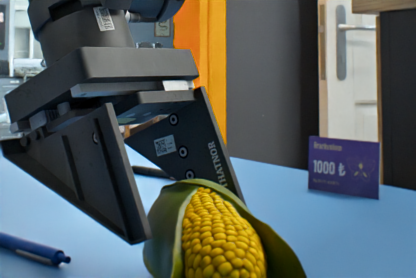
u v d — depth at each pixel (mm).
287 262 338
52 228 588
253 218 357
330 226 602
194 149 473
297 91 2613
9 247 511
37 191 767
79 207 404
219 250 330
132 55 443
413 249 526
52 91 426
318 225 606
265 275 336
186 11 2516
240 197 450
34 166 432
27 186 799
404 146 1025
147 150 497
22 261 486
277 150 2552
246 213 362
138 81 448
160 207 403
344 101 2431
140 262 485
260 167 970
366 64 2494
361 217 641
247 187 802
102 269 468
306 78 2637
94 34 455
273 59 2573
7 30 9426
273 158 2542
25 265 476
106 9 465
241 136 2486
